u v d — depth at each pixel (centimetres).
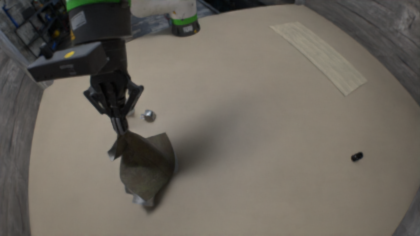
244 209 36.0
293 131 45.7
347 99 50.6
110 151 37.1
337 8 73.4
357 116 46.7
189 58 64.4
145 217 35.7
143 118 50.6
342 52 65.7
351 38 73.9
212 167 41.9
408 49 43.7
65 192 38.3
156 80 59.1
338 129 44.8
